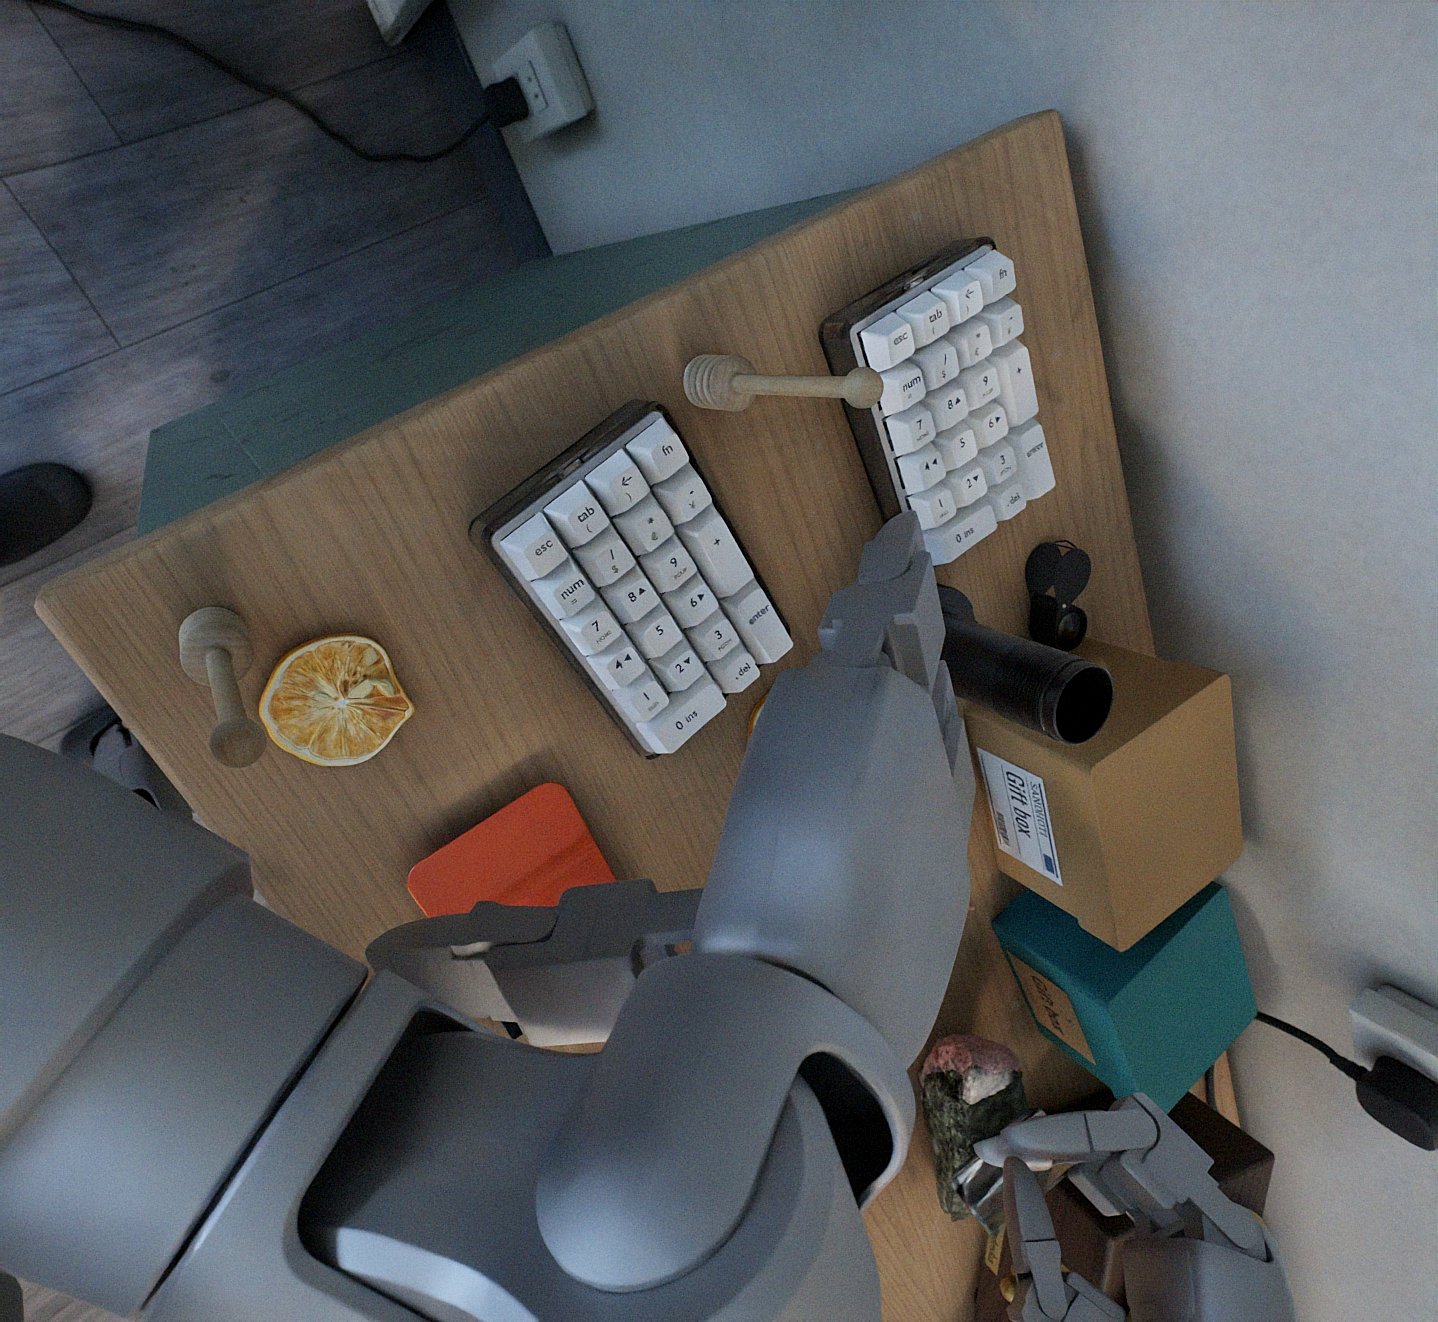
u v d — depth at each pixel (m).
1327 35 0.360
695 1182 0.142
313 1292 0.147
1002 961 0.573
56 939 0.148
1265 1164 0.605
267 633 0.329
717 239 0.577
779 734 0.212
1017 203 0.436
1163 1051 0.524
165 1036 0.150
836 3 0.542
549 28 0.786
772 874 0.190
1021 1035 0.602
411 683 0.358
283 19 0.992
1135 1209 0.448
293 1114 0.151
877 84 0.548
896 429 0.405
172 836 0.168
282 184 1.026
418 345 0.678
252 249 1.028
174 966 0.156
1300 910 0.618
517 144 0.999
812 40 0.572
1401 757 0.493
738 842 0.199
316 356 1.000
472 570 0.358
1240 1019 0.557
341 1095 0.155
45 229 0.944
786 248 0.387
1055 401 0.479
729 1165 0.145
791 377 0.327
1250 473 0.479
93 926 0.150
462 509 0.350
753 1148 0.147
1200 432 0.491
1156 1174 0.385
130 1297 0.149
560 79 0.800
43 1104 0.144
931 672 0.258
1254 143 0.397
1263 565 0.502
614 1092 0.158
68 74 0.929
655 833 0.428
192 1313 0.147
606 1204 0.142
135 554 0.306
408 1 0.857
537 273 0.851
